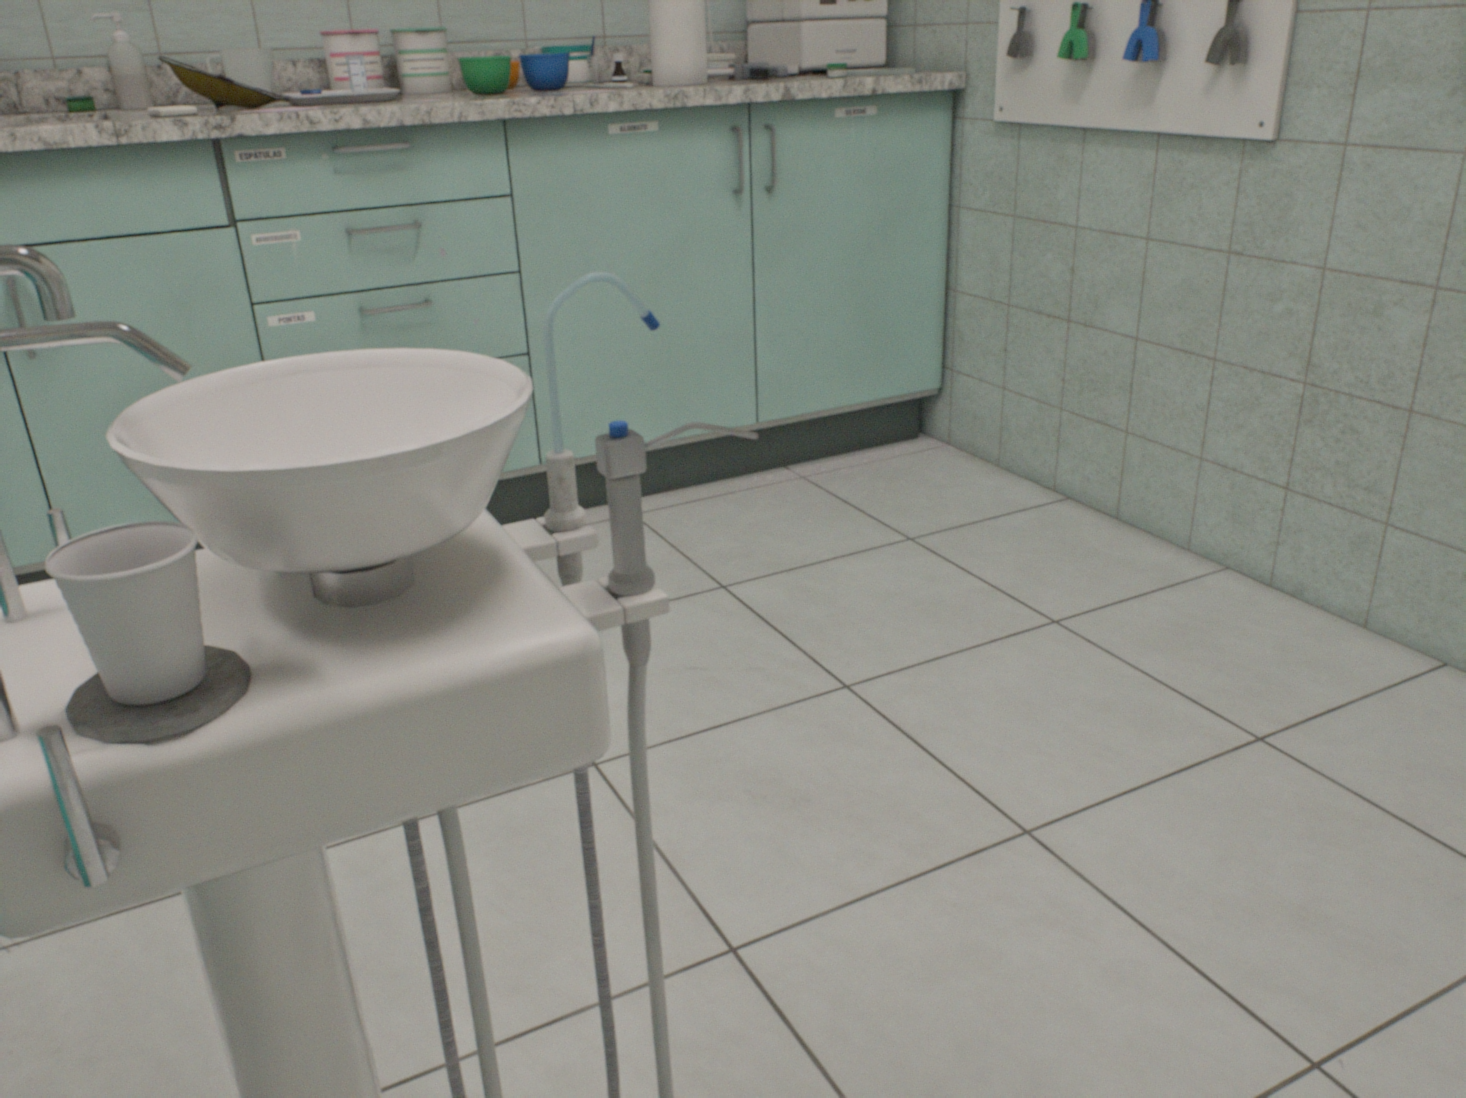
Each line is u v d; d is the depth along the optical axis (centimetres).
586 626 61.1
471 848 159.6
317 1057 71.0
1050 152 250.2
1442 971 133.3
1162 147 223.8
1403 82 180.6
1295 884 147.4
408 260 228.0
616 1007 132.6
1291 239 203.6
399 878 154.4
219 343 217.5
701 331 262.9
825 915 145.2
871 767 173.8
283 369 70.5
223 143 206.4
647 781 72.8
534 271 240.4
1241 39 199.0
